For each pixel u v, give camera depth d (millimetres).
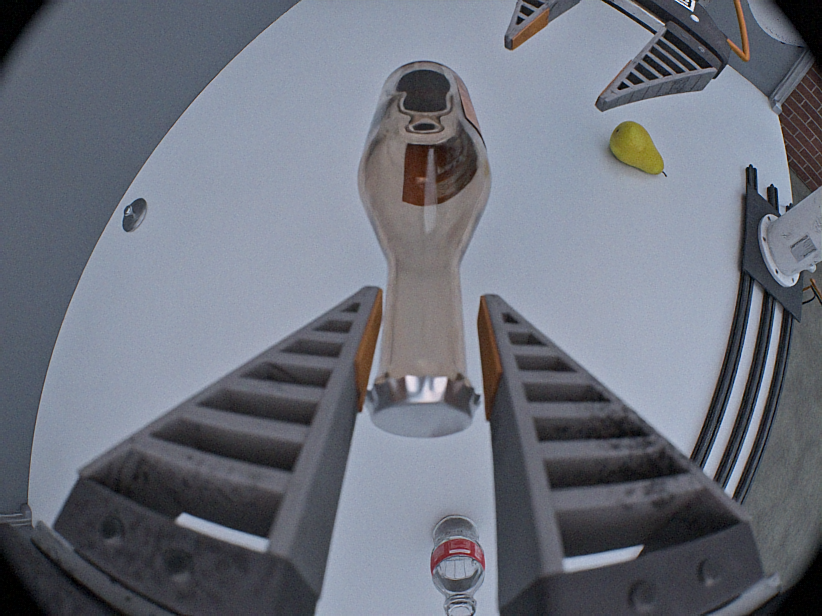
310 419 63
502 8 557
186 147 540
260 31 604
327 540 52
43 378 469
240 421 54
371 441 403
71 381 463
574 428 60
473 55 523
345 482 394
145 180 537
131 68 397
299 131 513
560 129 473
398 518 379
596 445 51
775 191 398
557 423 59
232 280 465
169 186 523
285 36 589
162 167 537
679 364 383
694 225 421
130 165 519
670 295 404
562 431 60
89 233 495
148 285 482
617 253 424
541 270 428
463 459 389
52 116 302
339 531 380
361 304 93
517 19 145
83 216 465
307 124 515
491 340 81
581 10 548
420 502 381
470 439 393
